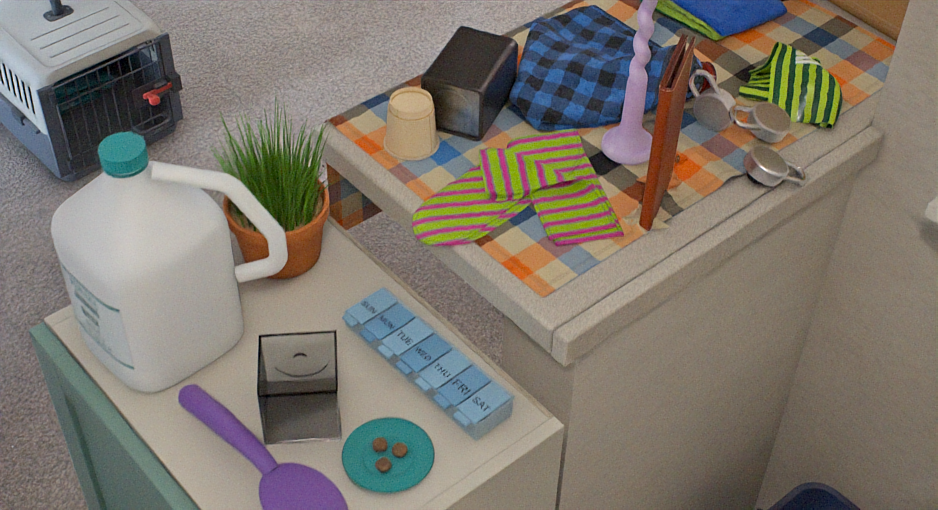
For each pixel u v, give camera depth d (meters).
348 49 3.115
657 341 1.426
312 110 2.945
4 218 2.674
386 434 1.273
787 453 1.898
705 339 1.514
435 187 1.393
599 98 1.467
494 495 1.273
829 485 1.854
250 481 1.237
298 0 3.261
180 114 2.855
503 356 1.441
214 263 1.257
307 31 3.166
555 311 1.266
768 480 1.967
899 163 1.478
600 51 1.529
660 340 1.430
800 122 1.476
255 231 1.378
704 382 1.588
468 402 1.276
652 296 1.306
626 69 1.473
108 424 1.286
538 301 1.276
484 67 1.423
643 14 1.309
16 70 2.612
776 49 1.503
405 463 1.249
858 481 1.799
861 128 1.478
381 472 1.238
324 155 1.469
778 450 1.912
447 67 1.422
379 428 1.276
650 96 1.449
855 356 1.686
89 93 2.924
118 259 1.193
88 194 1.217
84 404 1.321
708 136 1.462
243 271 1.295
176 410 1.297
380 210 1.644
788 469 1.914
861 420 1.735
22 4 2.726
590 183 1.373
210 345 1.319
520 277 1.298
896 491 1.746
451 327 1.383
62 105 2.890
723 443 1.761
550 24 1.578
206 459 1.255
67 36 2.643
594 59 1.497
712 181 1.404
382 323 1.349
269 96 2.980
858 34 1.609
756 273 1.504
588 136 1.458
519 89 1.469
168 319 1.251
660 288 1.308
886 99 1.450
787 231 1.496
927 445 1.657
